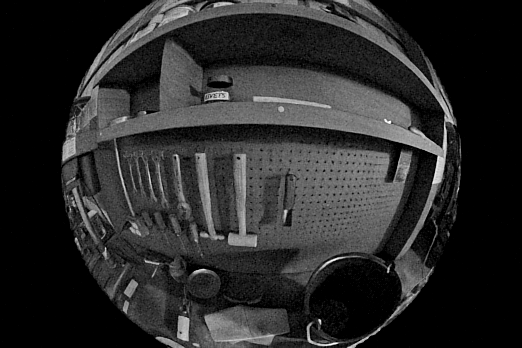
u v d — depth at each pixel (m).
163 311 0.224
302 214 0.410
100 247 0.231
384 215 0.424
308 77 0.285
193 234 0.388
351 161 0.358
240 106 0.176
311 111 0.176
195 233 0.391
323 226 0.427
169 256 0.511
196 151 0.356
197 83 0.268
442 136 0.169
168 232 0.454
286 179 0.340
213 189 0.388
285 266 0.494
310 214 0.410
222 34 0.167
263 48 0.229
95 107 0.329
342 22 0.100
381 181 0.377
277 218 0.415
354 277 0.303
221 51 0.233
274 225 0.423
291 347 0.155
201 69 0.269
